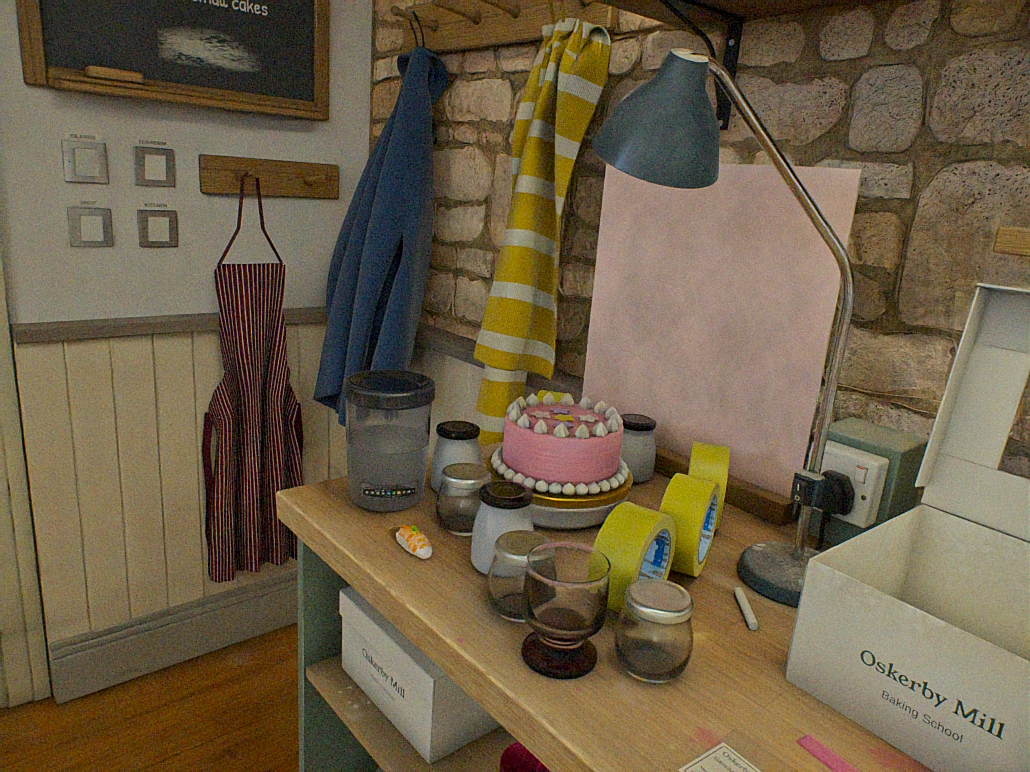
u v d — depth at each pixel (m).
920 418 1.026
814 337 0.960
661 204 1.120
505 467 0.952
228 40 1.717
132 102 1.634
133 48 1.599
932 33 0.955
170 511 1.880
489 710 0.660
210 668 1.974
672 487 0.830
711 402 1.094
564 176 1.311
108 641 1.846
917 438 0.930
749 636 0.743
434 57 1.655
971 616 0.761
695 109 0.675
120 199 1.667
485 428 1.426
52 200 1.583
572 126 1.293
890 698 0.603
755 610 0.791
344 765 1.173
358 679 1.037
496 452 0.999
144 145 1.670
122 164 1.652
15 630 1.742
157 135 1.682
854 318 1.077
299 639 1.068
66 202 1.601
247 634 2.098
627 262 1.184
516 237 1.367
